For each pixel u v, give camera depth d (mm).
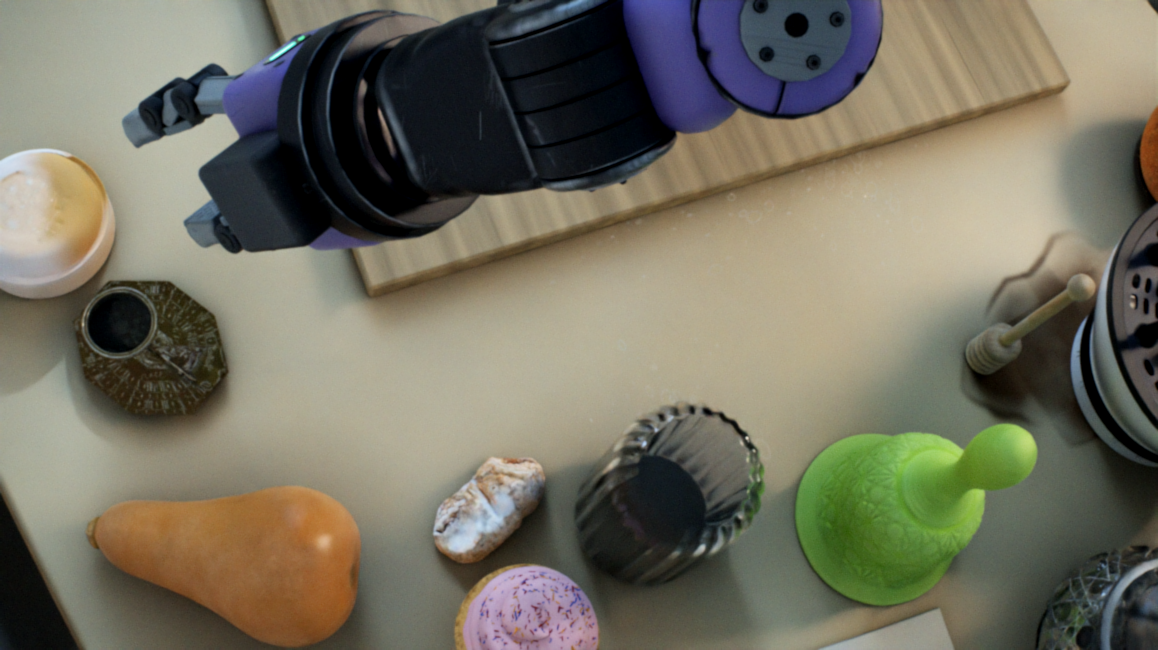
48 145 628
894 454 577
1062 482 660
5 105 631
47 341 597
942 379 667
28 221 584
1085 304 695
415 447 611
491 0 677
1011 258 697
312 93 373
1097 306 616
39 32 646
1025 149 721
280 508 530
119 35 653
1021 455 496
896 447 580
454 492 607
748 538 623
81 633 559
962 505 563
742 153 672
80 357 588
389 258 623
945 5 726
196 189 633
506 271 646
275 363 612
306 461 600
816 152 680
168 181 632
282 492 540
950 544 569
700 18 312
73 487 578
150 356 594
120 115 639
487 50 343
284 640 532
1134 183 728
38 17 649
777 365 654
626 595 605
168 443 592
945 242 693
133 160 633
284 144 377
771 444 640
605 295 651
